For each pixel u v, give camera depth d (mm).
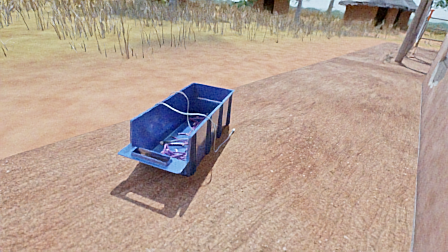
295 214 576
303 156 820
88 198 563
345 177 729
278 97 1370
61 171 641
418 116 1304
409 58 3771
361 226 557
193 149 625
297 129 1010
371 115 1248
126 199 571
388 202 641
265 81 1665
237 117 1066
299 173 730
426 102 1330
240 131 949
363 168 784
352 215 587
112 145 778
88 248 450
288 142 902
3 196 540
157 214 540
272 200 614
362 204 626
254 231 522
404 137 1034
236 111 1128
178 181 648
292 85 1632
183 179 657
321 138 953
